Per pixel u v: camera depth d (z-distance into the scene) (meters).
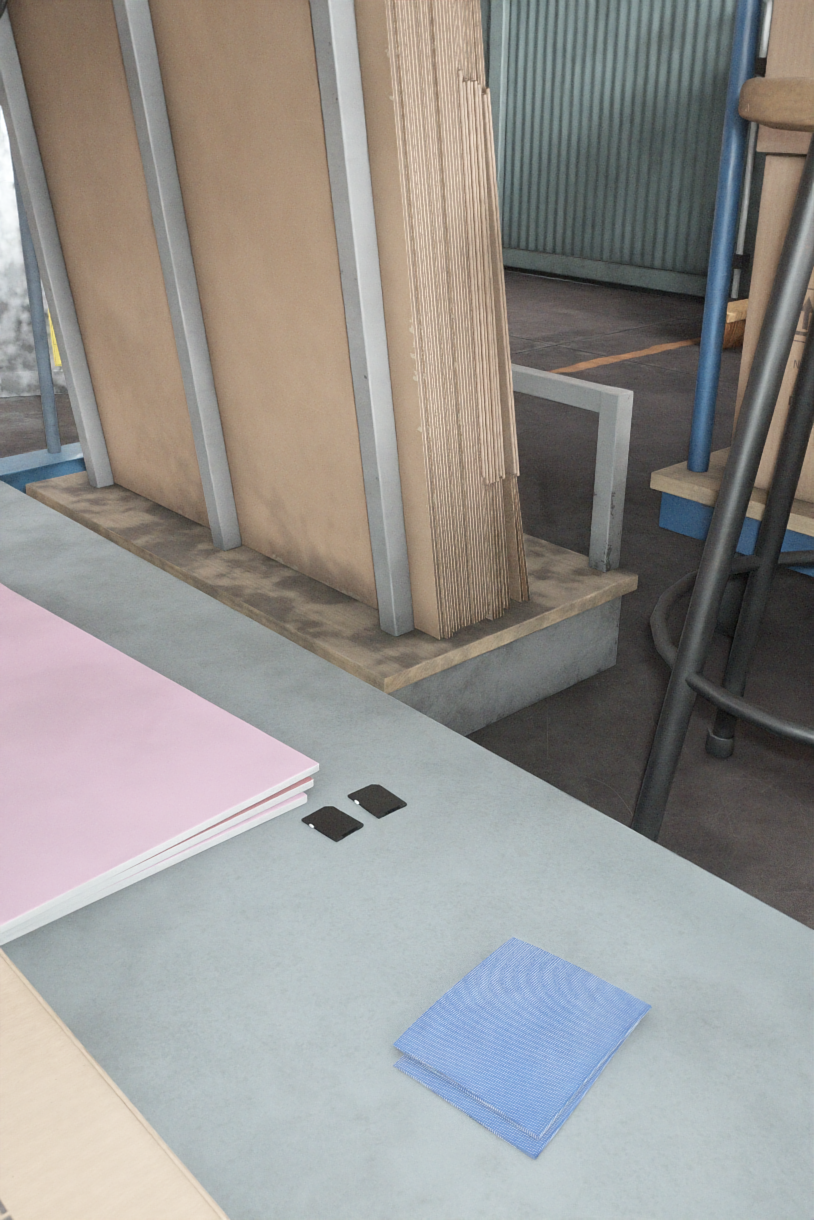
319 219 1.033
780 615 1.486
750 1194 0.489
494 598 1.179
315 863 0.692
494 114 3.868
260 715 0.851
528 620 1.191
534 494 1.910
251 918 0.647
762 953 0.622
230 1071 0.548
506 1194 0.488
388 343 1.027
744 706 0.812
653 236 3.569
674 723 0.872
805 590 1.558
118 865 0.662
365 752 0.805
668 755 0.882
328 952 0.622
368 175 0.957
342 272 0.996
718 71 3.259
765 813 1.089
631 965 0.614
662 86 3.405
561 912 0.652
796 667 1.356
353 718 0.848
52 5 1.229
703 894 0.667
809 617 1.481
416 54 0.908
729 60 3.229
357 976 0.606
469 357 1.047
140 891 0.668
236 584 1.270
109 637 0.968
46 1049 0.440
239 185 1.103
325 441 1.159
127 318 1.371
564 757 1.177
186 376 1.266
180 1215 0.376
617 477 1.261
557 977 0.596
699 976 0.606
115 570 1.098
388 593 1.133
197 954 0.621
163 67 1.122
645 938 0.633
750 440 0.792
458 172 0.971
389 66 0.897
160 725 0.802
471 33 0.938
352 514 1.173
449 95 0.939
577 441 2.184
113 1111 0.414
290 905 0.657
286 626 1.178
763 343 0.773
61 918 0.647
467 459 1.085
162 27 1.098
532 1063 0.545
